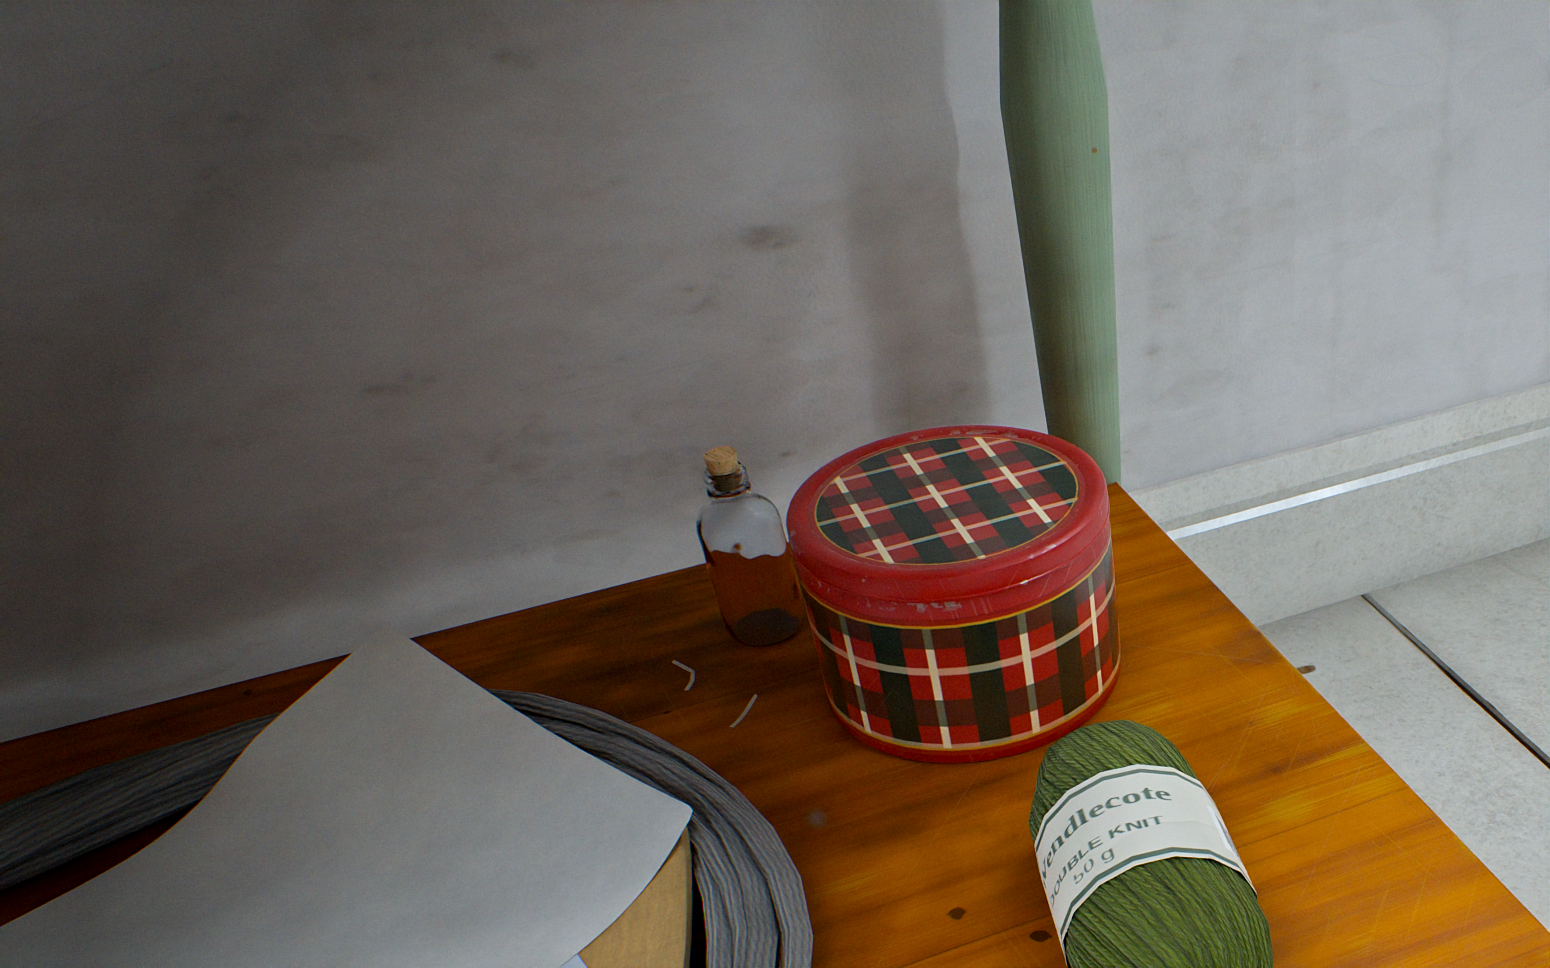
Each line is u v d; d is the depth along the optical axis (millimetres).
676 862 566
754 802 627
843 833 609
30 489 698
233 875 600
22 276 649
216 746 628
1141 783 522
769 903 549
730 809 582
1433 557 1105
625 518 833
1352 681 1009
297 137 664
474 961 552
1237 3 815
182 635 765
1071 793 528
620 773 605
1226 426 976
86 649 749
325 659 805
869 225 798
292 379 719
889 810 619
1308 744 642
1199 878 487
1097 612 638
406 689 649
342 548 775
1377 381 1009
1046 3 671
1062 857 514
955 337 857
